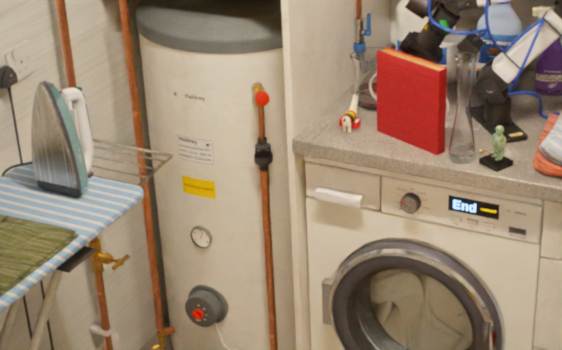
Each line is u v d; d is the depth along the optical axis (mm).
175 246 3100
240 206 2931
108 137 3079
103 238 3147
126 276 3294
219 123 2824
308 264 2860
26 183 2585
